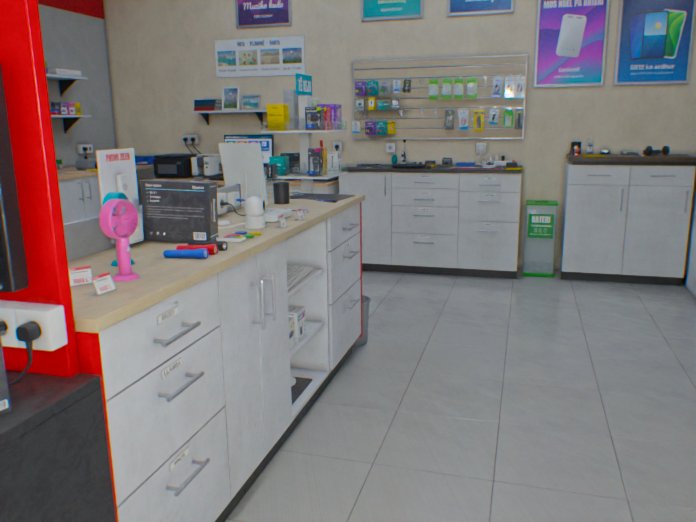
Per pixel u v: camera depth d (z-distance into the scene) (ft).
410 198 16.662
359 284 11.087
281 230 7.387
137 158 20.019
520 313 13.624
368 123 17.808
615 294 14.998
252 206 7.481
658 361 10.854
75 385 4.019
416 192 16.582
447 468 7.606
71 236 5.873
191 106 19.660
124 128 20.502
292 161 12.351
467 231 16.424
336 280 9.689
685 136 15.974
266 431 7.235
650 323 12.859
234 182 9.583
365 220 17.146
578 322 12.984
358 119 18.181
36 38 3.710
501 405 9.265
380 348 11.633
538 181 17.218
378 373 10.484
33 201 3.915
